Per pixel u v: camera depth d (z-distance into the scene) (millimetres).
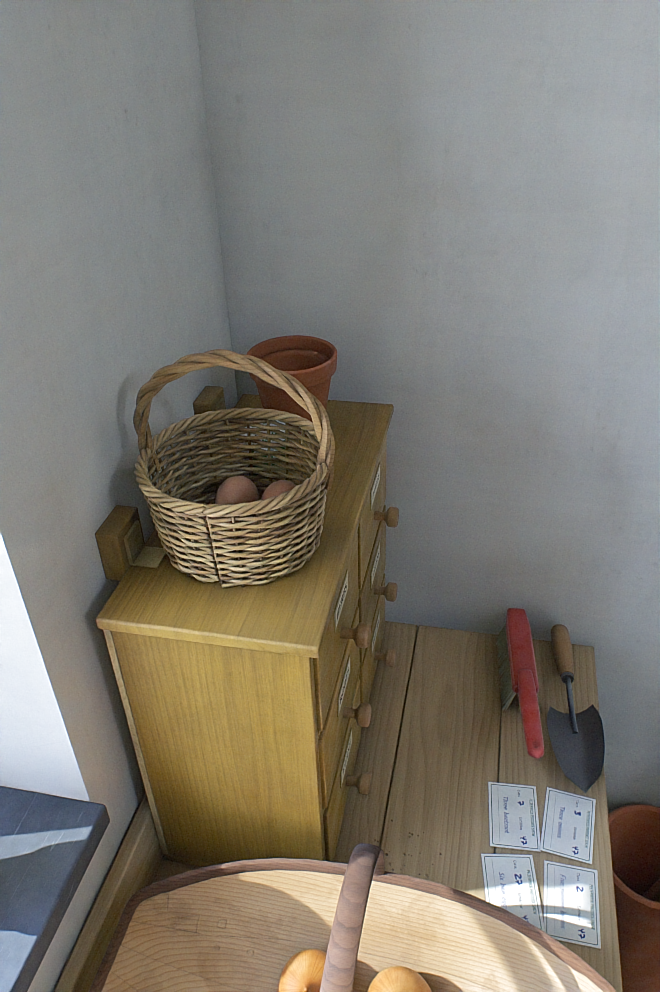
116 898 837
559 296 969
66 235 666
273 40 879
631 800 1450
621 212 902
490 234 946
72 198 670
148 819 905
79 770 776
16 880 732
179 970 789
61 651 721
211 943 820
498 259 960
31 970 680
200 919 826
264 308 1061
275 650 697
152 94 797
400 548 1239
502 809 997
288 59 887
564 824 976
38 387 646
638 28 803
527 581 1222
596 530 1144
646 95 833
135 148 772
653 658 1254
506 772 1043
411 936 806
